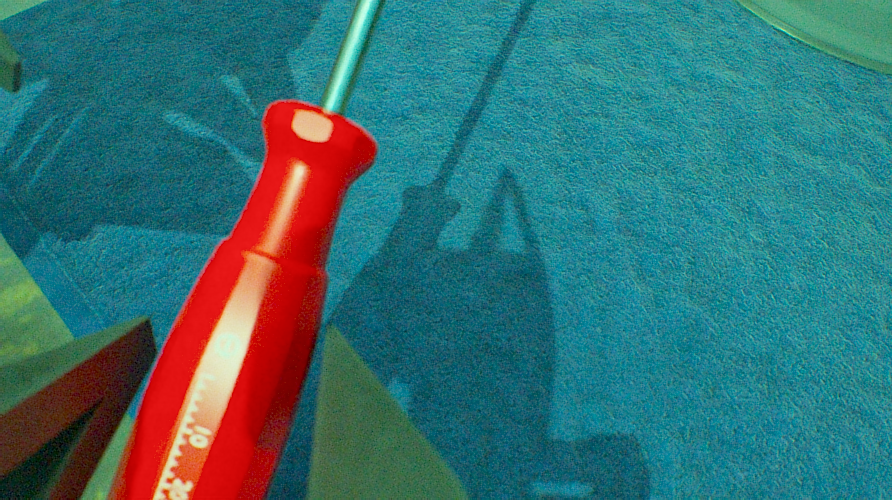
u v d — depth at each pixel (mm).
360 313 215
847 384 221
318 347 208
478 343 215
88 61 250
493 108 260
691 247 240
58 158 230
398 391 205
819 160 265
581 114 264
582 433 204
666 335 223
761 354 223
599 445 203
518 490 195
